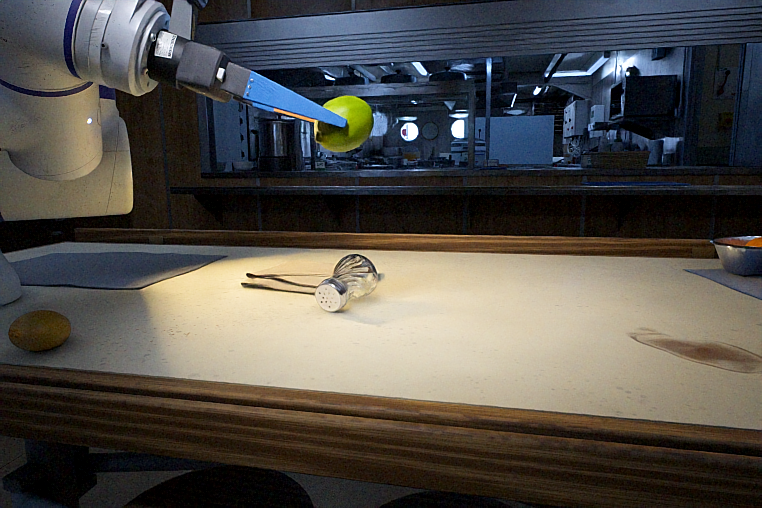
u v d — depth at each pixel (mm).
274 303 720
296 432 413
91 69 478
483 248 1117
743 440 356
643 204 2543
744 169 2415
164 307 707
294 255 1096
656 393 429
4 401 476
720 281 811
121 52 466
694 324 606
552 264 967
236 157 3756
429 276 878
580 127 8870
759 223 2445
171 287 822
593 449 363
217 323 632
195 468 1047
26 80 496
